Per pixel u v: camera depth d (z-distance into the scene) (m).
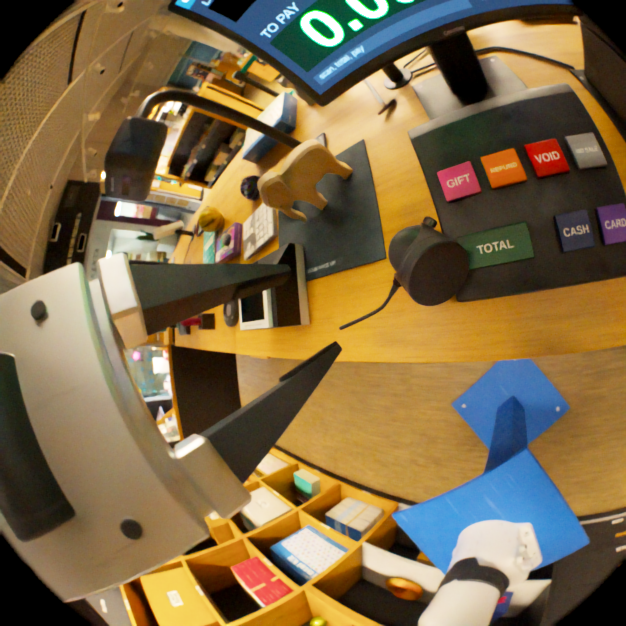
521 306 0.187
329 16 0.095
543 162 0.121
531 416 0.699
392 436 1.234
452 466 0.947
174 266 0.074
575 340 0.139
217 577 0.568
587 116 0.064
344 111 0.363
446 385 1.040
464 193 0.187
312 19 0.099
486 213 0.183
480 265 0.193
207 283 0.080
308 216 0.422
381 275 0.314
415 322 0.278
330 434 1.589
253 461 0.059
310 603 0.432
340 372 1.544
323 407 1.648
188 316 0.087
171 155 1.770
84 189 2.645
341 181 0.365
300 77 0.169
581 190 0.104
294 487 1.595
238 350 0.626
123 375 0.051
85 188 2.659
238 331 0.626
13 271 1.154
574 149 0.091
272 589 0.470
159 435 0.051
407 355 0.283
